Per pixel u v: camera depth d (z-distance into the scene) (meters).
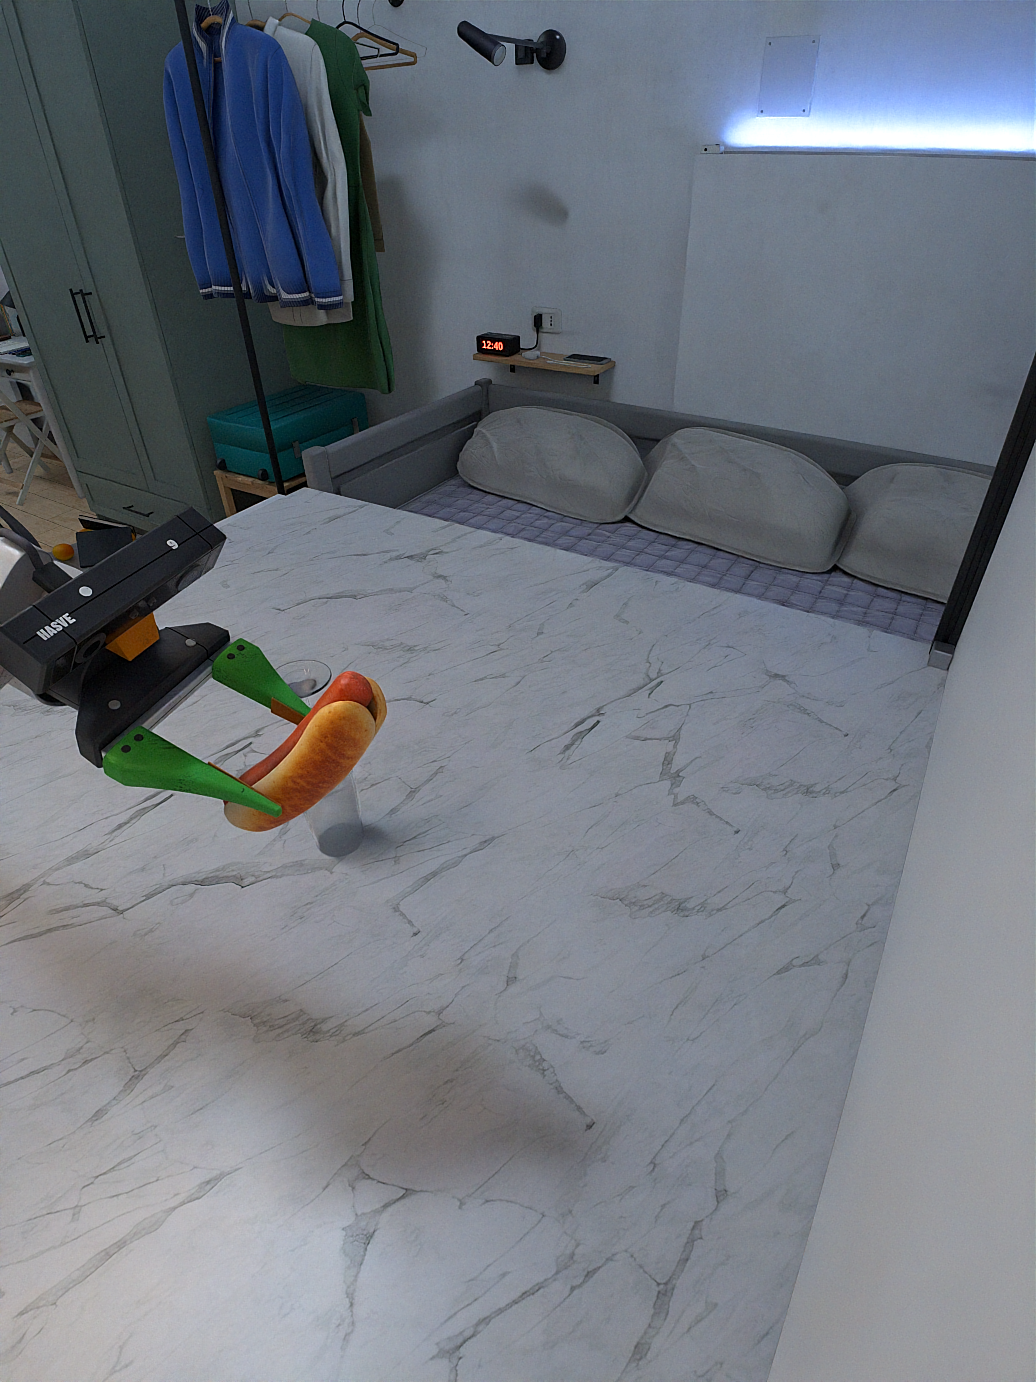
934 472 1.820
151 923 0.696
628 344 2.351
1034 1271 0.164
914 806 0.798
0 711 0.970
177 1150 0.532
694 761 0.865
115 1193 0.508
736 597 1.169
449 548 1.330
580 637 1.085
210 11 1.714
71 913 0.706
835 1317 0.326
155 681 0.386
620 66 1.935
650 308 2.251
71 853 0.768
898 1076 0.398
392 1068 0.582
